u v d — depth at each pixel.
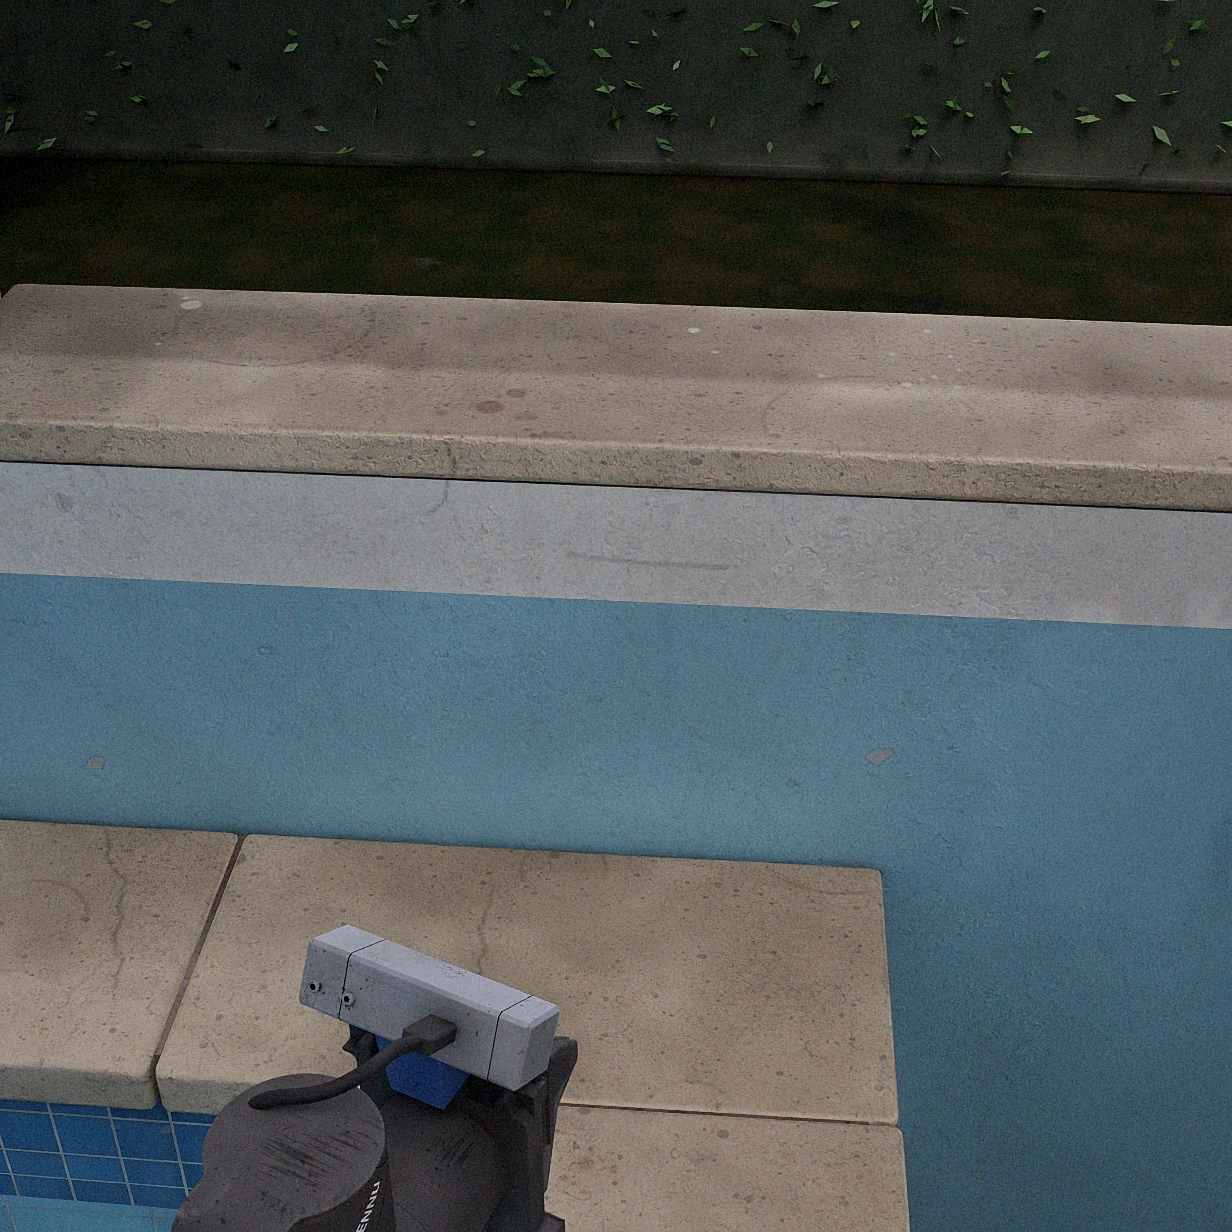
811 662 1.317
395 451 1.236
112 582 1.324
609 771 1.393
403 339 1.360
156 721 1.400
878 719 1.342
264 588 1.317
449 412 1.253
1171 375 1.313
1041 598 1.268
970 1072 1.561
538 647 1.328
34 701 1.398
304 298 1.428
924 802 1.386
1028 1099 1.576
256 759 1.414
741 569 1.274
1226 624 1.269
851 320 1.396
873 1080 1.228
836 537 1.252
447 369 1.314
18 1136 1.318
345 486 1.260
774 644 1.310
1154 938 1.451
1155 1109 1.571
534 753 1.388
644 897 1.387
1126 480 1.204
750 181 5.312
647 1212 1.133
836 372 1.313
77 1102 1.257
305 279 4.639
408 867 1.416
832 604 1.285
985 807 1.384
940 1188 1.657
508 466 1.236
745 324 1.388
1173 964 1.466
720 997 1.296
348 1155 0.523
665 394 1.280
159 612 1.337
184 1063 1.237
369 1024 0.586
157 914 1.367
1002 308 4.500
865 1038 1.262
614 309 1.411
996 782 1.369
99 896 1.384
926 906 1.450
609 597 1.297
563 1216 1.130
